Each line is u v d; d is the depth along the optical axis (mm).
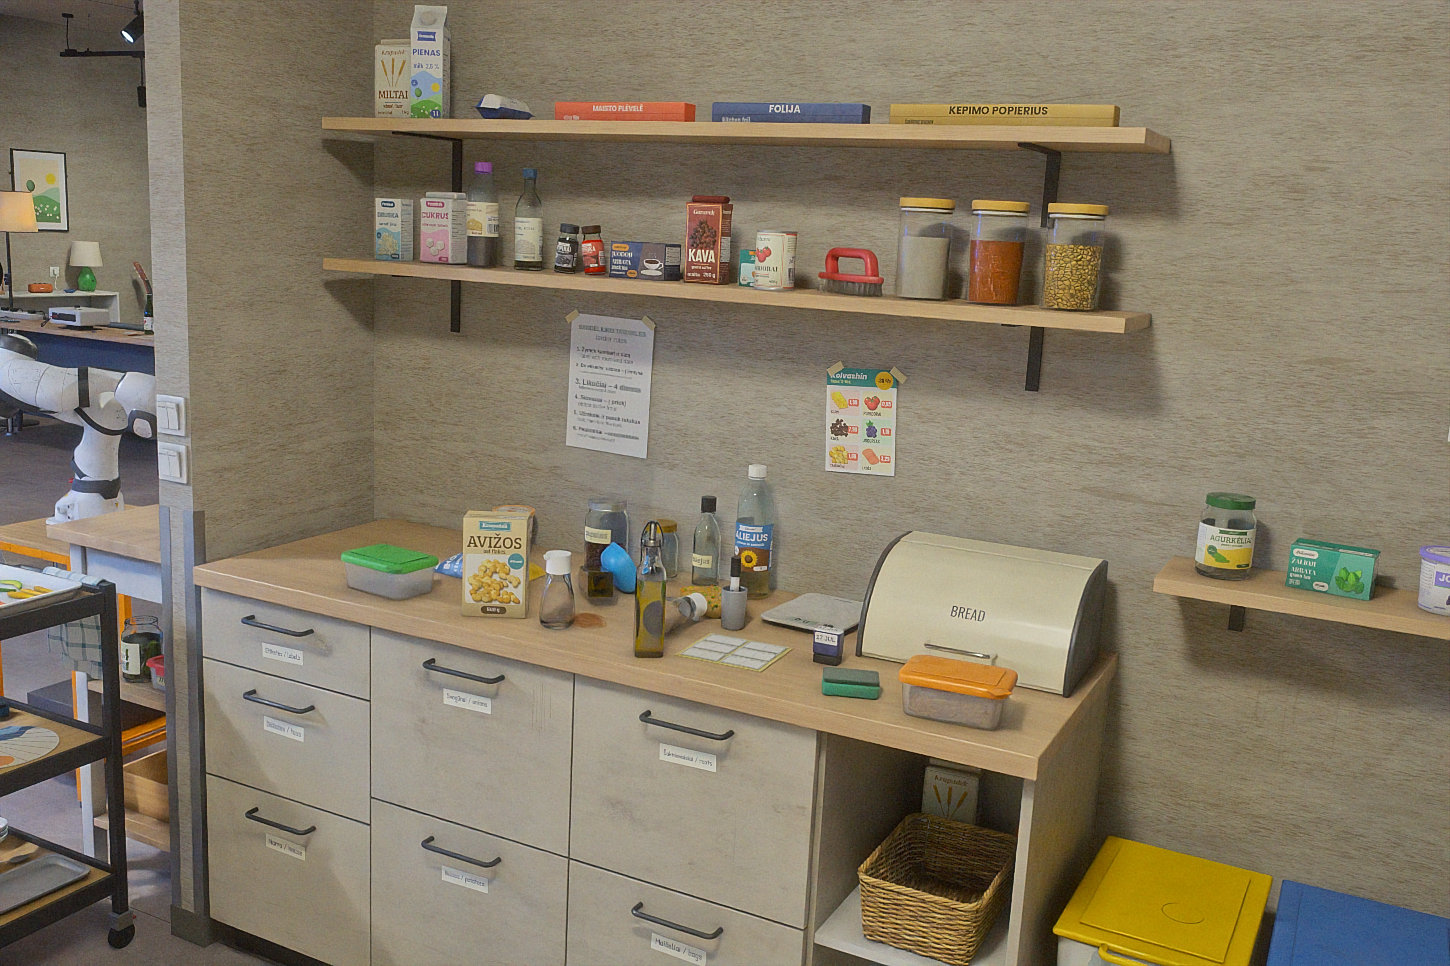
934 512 2608
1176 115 2296
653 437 2879
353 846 2669
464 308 3062
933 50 2474
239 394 2853
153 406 3265
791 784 2179
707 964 2311
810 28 2578
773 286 2461
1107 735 2515
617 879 2374
